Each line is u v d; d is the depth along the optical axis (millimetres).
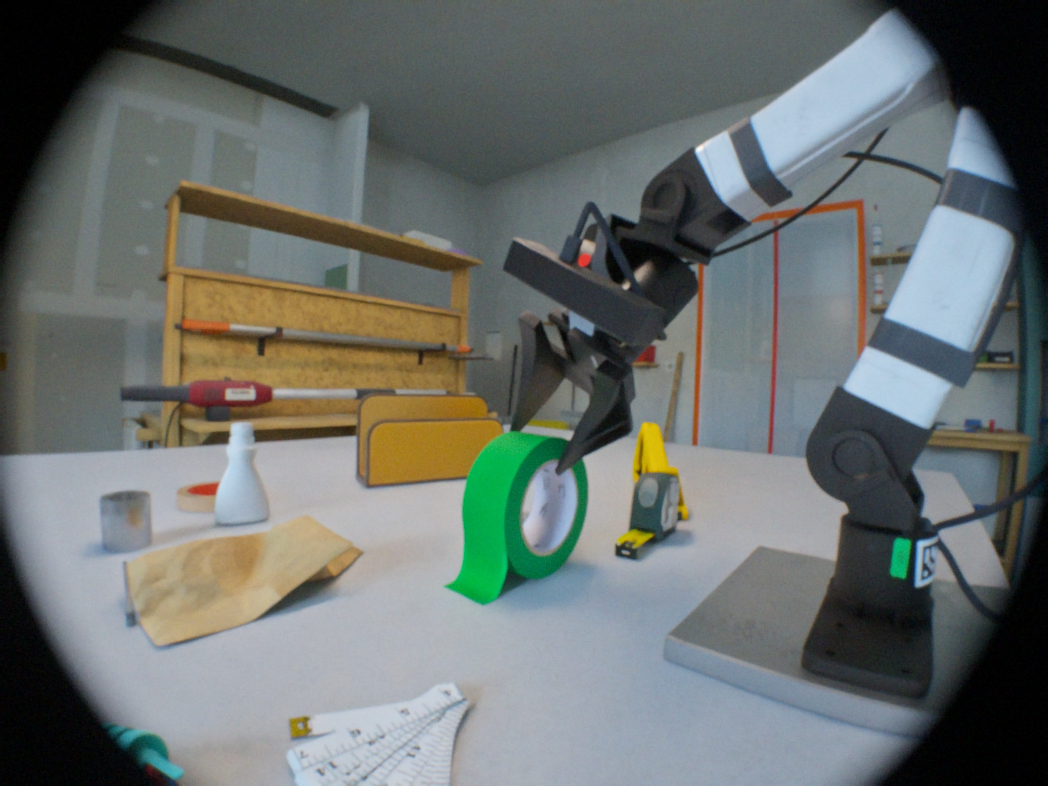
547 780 183
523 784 180
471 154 3990
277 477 737
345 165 3261
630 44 2503
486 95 3093
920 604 256
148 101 2466
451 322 2333
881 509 259
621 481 809
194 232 2761
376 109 3272
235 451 490
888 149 2415
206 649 259
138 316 2553
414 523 538
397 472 715
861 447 270
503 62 2728
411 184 4068
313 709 219
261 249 3090
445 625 315
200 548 324
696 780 181
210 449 956
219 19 2211
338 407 1898
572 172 3931
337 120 3382
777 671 235
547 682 255
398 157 3951
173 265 1409
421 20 2357
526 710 230
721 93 2902
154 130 2520
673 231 367
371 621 314
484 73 2844
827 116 293
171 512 515
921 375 254
